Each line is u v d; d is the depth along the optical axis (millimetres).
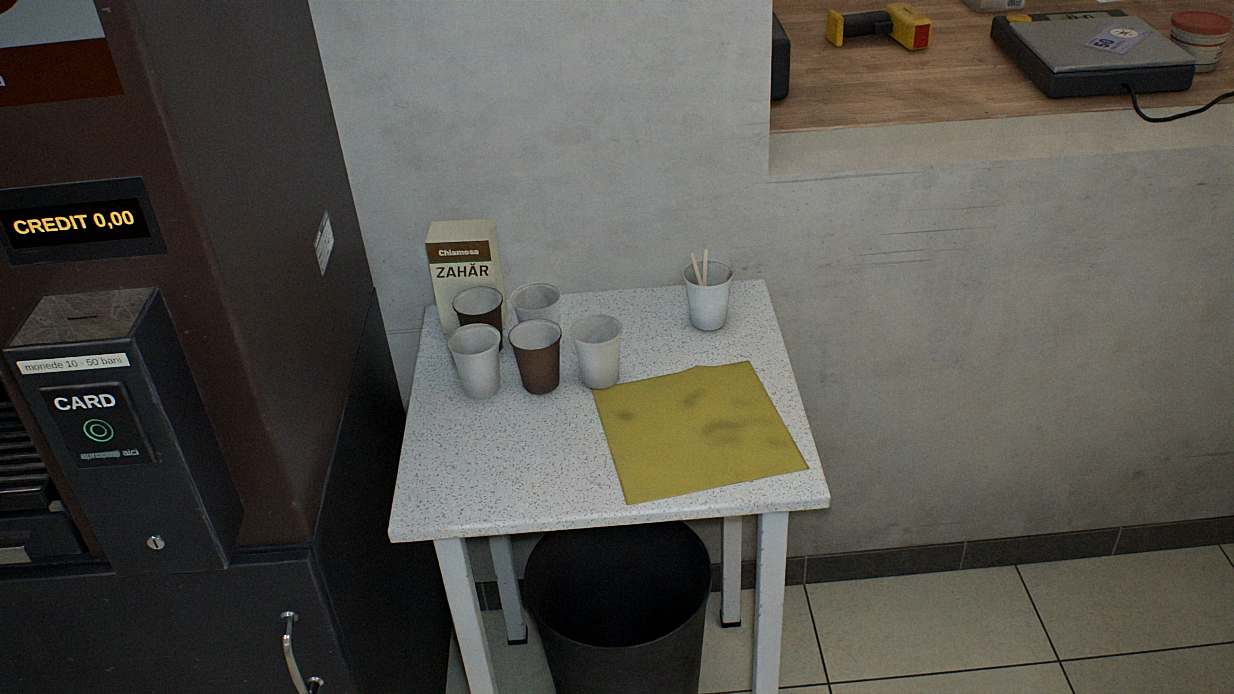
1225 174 1634
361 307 1512
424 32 1431
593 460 1355
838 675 1971
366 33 1427
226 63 1017
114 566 1062
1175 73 1740
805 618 2085
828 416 1890
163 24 867
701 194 1606
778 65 1771
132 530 1033
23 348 896
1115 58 1745
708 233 1648
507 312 1641
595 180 1582
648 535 1847
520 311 1499
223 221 979
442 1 1407
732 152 1567
